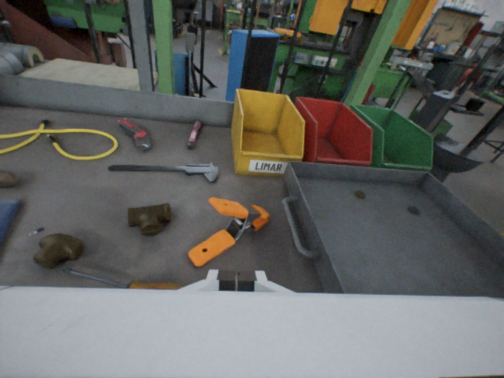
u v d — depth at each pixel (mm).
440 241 437
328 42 2932
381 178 554
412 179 567
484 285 374
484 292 363
